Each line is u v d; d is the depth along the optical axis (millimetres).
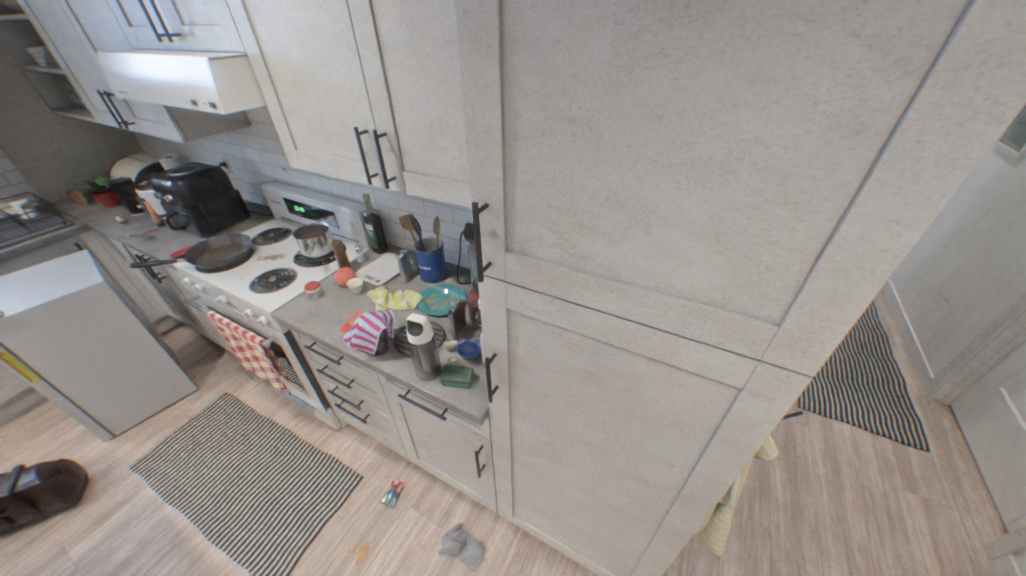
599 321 692
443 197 1070
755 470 1812
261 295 1546
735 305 554
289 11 986
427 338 1067
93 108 1955
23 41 2123
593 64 472
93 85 1821
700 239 526
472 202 636
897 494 1708
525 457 1160
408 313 1435
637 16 423
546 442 1046
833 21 352
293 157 1321
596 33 452
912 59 341
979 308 1955
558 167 572
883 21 338
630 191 537
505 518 1532
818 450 1883
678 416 737
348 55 960
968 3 310
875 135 381
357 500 1752
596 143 524
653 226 549
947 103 340
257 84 1197
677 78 437
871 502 1684
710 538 1101
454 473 1561
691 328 604
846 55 360
